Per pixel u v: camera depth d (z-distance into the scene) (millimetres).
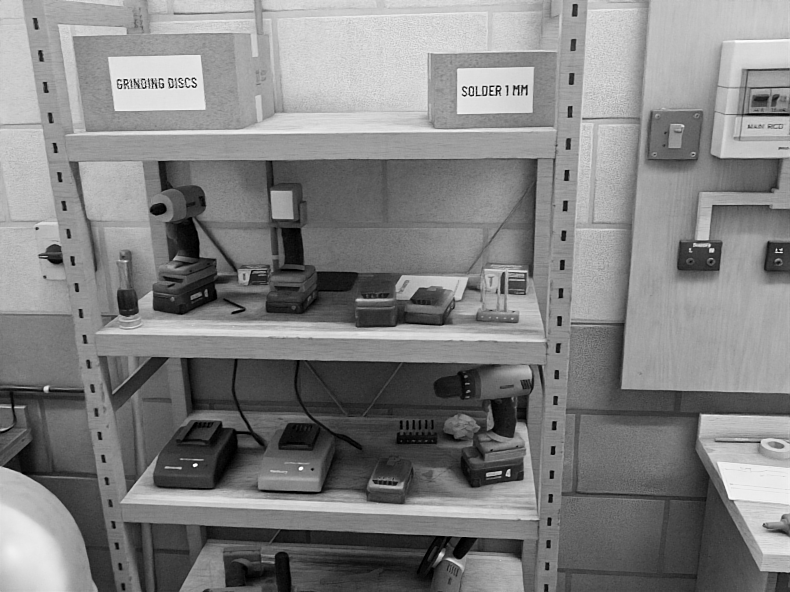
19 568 1238
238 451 1728
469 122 1286
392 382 1862
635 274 1677
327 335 1393
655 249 1655
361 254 1769
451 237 1736
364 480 1602
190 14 1642
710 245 1627
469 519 1471
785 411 1784
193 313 1526
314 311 1523
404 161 1692
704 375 1733
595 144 1641
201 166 1742
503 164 1672
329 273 1762
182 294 1516
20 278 1876
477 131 1244
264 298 1609
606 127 1627
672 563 1940
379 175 1707
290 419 1872
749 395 1780
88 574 1412
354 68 1641
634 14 1553
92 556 2118
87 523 2083
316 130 1308
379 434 1791
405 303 1559
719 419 1785
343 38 1624
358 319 1423
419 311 1432
